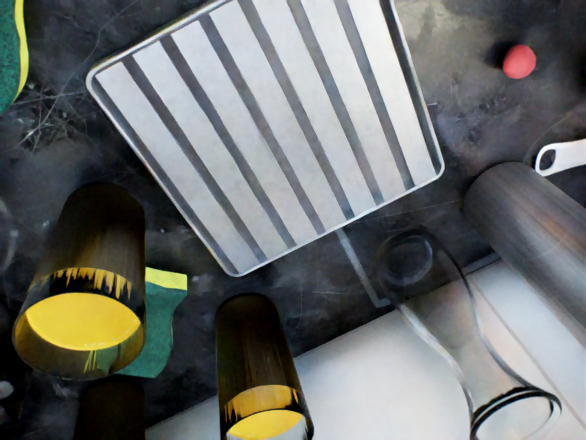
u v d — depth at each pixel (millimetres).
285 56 328
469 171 438
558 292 340
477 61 382
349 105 356
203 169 380
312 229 409
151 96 343
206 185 369
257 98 340
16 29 288
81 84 333
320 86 344
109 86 316
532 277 366
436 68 379
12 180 359
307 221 404
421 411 424
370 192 422
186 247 421
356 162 383
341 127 365
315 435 449
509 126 421
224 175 366
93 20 314
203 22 324
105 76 312
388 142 400
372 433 428
